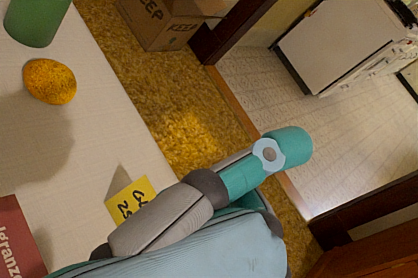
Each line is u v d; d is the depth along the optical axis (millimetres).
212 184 139
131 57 1860
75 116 510
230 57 2579
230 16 2058
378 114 4276
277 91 2783
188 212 126
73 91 501
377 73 4475
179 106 1901
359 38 2719
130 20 1957
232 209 138
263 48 3072
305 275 1828
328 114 3220
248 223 128
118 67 1756
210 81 2240
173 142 1723
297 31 3000
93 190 465
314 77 2996
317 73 2973
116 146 528
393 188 1719
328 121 3129
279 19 2806
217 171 145
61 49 562
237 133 2124
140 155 549
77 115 513
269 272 127
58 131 479
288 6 2673
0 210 332
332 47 2855
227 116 2157
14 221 335
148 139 578
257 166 151
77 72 557
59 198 430
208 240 120
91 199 457
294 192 2160
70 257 402
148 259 111
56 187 435
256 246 124
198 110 1991
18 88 475
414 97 6243
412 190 1669
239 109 2269
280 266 132
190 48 2288
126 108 584
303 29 2965
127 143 545
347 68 2819
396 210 1732
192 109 1955
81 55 583
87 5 1862
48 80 472
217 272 115
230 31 2080
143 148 561
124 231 121
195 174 142
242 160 151
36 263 328
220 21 2107
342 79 2865
